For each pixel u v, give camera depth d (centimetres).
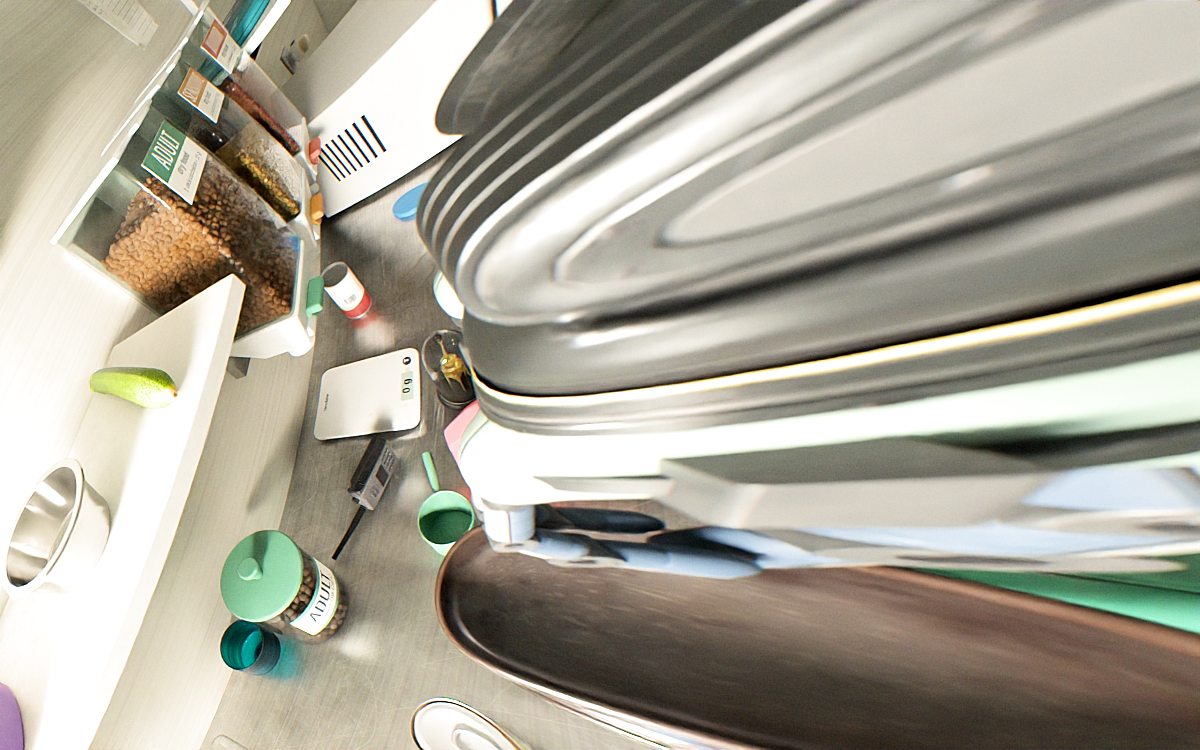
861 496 9.3
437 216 9.1
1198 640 15.5
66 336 56.1
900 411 9.0
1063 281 7.1
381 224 64.7
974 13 5.6
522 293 7.9
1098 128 6.0
